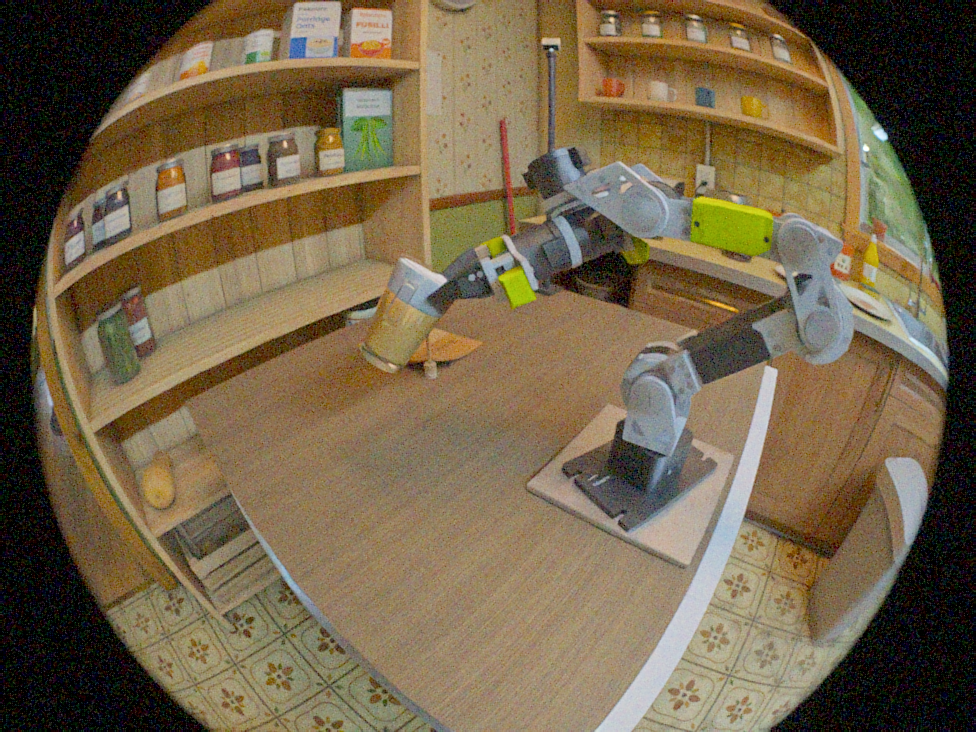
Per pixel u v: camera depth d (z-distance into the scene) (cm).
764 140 114.2
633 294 126.1
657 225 33.3
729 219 29.6
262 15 63.0
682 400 40.0
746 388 67.7
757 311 34.7
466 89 135.6
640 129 147.4
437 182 143.9
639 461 44.7
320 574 37.3
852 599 60.1
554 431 59.0
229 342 77.7
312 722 67.8
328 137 82.7
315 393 67.2
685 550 38.4
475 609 35.0
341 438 57.2
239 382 69.8
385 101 93.7
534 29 147.3
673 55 115.1
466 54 127.5
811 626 78.9
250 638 88.6
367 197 117.9
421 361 72.2
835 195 102.2
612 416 60.1
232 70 50.6
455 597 36.2
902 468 61.8
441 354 77.2
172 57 47.5
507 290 35.4
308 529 42.5
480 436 58.2
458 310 97.6
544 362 76.3
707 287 107.4
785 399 101.6
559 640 31.7
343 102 84.7
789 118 100.3
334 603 34.4
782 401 102.5
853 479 88.2
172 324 84.6
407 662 29.5
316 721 68.5
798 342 29.9
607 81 128.5
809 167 105.6
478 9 119.8
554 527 44.0
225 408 62.4
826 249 24.2
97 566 82.9
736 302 102.8
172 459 87.9
